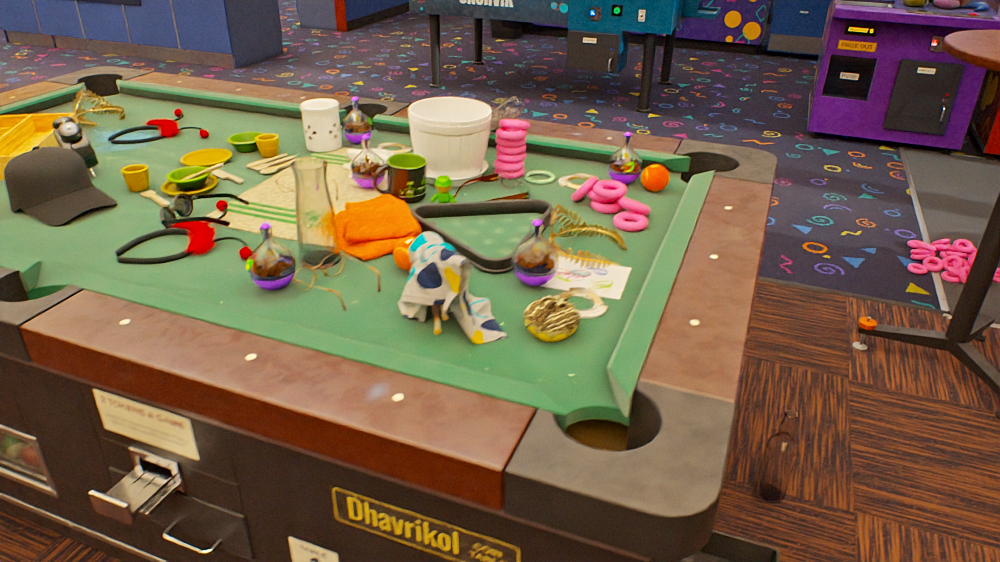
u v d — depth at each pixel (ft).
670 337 3.746
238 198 5.274
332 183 5.838
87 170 5.502
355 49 21.510
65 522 4.745
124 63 19.788
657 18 14.993
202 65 19.644
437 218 5.313
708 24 21.466
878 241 10.713
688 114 16.163
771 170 5.835
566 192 5.766
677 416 3.195
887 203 11.953
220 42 19.043
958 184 12.719
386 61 20.220
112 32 20.255
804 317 8.860
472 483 3.008
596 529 2.862
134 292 4.082
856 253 10.366
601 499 2.781
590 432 3.921
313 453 3.407
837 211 11.643
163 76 8.243
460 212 5.327
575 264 4.716
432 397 3.302
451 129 5.529
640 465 2.930
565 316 3.895
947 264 9.945
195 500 4.007
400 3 26.625
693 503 2.756
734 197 5.359
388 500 3.374
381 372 3.461
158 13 19.363
